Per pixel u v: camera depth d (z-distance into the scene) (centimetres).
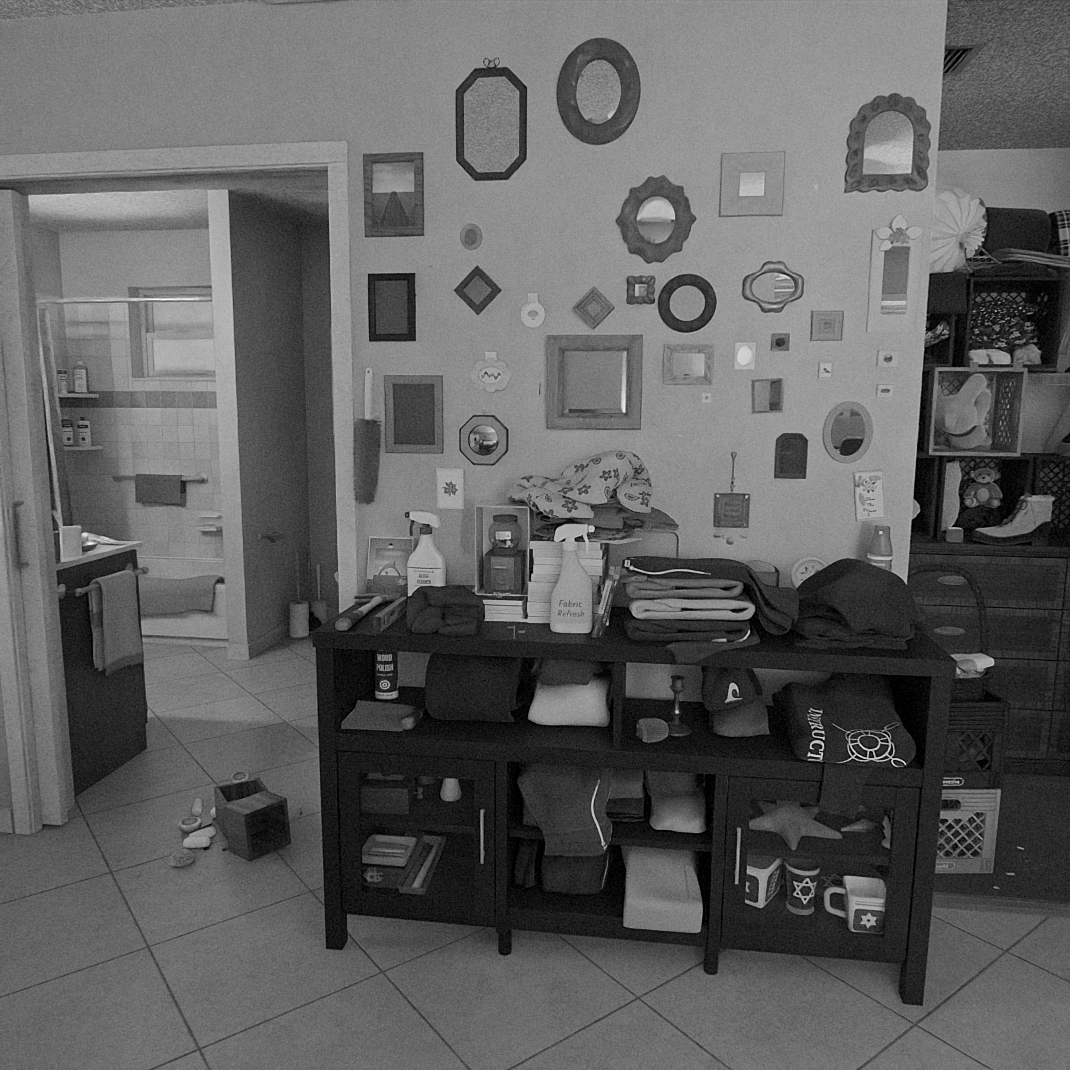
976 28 246.2
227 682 439.6
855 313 224.1
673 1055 188.8
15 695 275.3
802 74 217.4
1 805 284.0
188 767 336.8
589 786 214.8
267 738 366.7
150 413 564.3
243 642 478.3
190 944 226.4
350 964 219.0
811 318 225.8
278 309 505.4
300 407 541.2
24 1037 192.1
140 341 570.2
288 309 519.1
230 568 472.8
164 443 566.1
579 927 216.6
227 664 469.8
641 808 220.9
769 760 201.3
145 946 225.3
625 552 240.2
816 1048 191.0
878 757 192.6
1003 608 327.9
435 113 231.5
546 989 210.2
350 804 218.3
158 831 286.2
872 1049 190.7
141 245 549.1
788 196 222.2
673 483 237.3
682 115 222.9
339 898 222.3
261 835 281.1
